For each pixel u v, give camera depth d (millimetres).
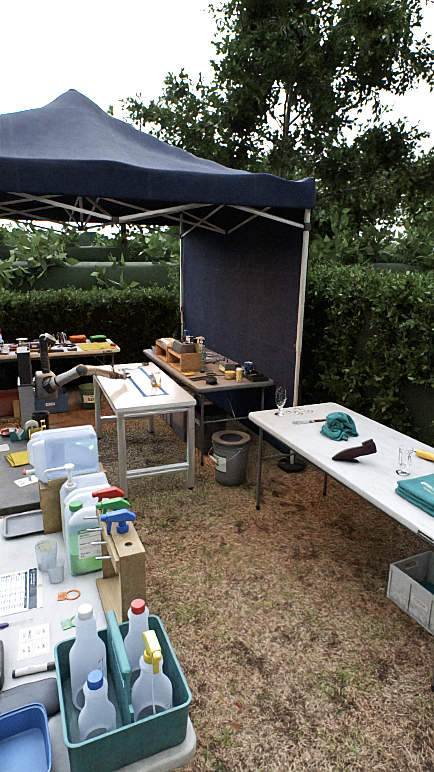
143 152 3744
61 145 3462
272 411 3460
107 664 1320
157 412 3597
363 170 17518
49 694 1212
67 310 6314
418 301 3111
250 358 4909
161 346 5033
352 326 3782
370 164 17660
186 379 4303
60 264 11072
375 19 13111
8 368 6363
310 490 3893
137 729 1054
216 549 3102
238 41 15819
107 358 6820
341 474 2485
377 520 3466
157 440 4873
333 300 4035
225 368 4490
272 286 4365
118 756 1057
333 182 20382
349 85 17778
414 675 2212
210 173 3325
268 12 13454
